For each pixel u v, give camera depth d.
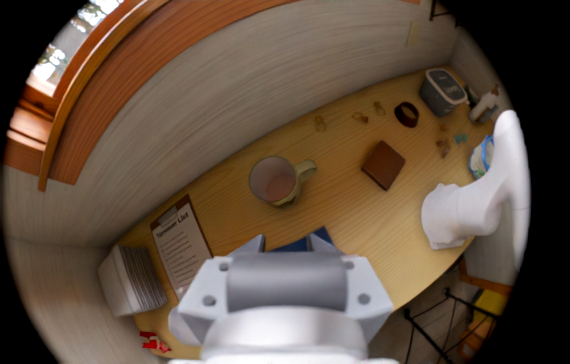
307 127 0.466
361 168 0.396
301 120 0.475
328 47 0.265
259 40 0.217
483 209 0.115
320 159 0.441
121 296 0.404
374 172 0.379
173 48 0.160
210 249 0.485
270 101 0.382
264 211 0.461
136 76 0.166
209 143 0.430
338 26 0.209
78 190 0.276
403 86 0.391
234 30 0.183
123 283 0.408
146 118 0.263
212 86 0.278
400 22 0.170
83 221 0.380
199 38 0.164
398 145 0.382
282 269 0.064
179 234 0.523
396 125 0.389
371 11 0.158
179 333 0.404
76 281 0.379
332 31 0.222
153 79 0.201
